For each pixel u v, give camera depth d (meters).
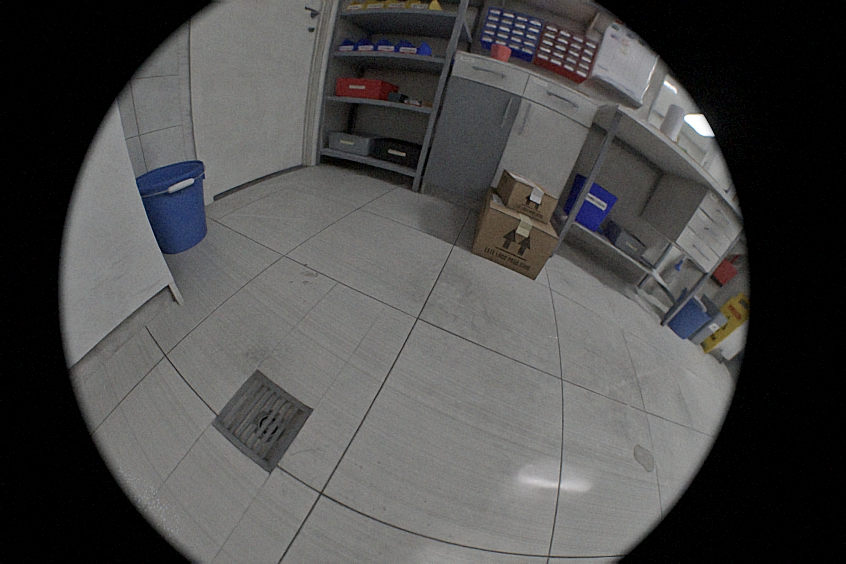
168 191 0.409
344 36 0.905
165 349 0.347
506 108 0.850
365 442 0.355
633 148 0.839
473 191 1.180
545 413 0.451
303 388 0.402
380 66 1.127
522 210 0.819
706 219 0.537
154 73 0.295
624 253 1.054
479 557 0.215
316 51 0.871
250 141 0.920
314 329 0.508
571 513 0.266
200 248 0.606
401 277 0.708
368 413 0.398
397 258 0.776
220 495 0.209
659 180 0.868
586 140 1.004
